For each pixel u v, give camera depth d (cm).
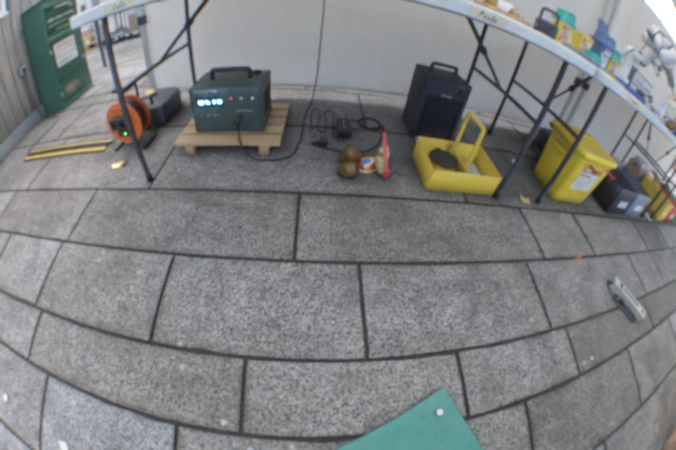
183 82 140.8
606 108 151.7
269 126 120.1
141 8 94.7
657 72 55.4
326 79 151.5
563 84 146.1
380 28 128.3
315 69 146.2
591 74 61.2
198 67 135.6
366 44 135.6
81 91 158.8
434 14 120.7
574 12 102.0
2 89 75.2
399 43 135.2
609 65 85.0
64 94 136.5
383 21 125.2
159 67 129.9
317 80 151.7
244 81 103.4
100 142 111.7
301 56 139.3
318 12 120.4
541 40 56.5
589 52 75.8
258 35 126.3
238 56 134.6
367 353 66.7
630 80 98.3
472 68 127.9
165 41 118.2
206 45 126.7
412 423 53.4
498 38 127.6
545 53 130.3
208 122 109.4
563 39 82.0
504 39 127.5
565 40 82.1
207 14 113.1
